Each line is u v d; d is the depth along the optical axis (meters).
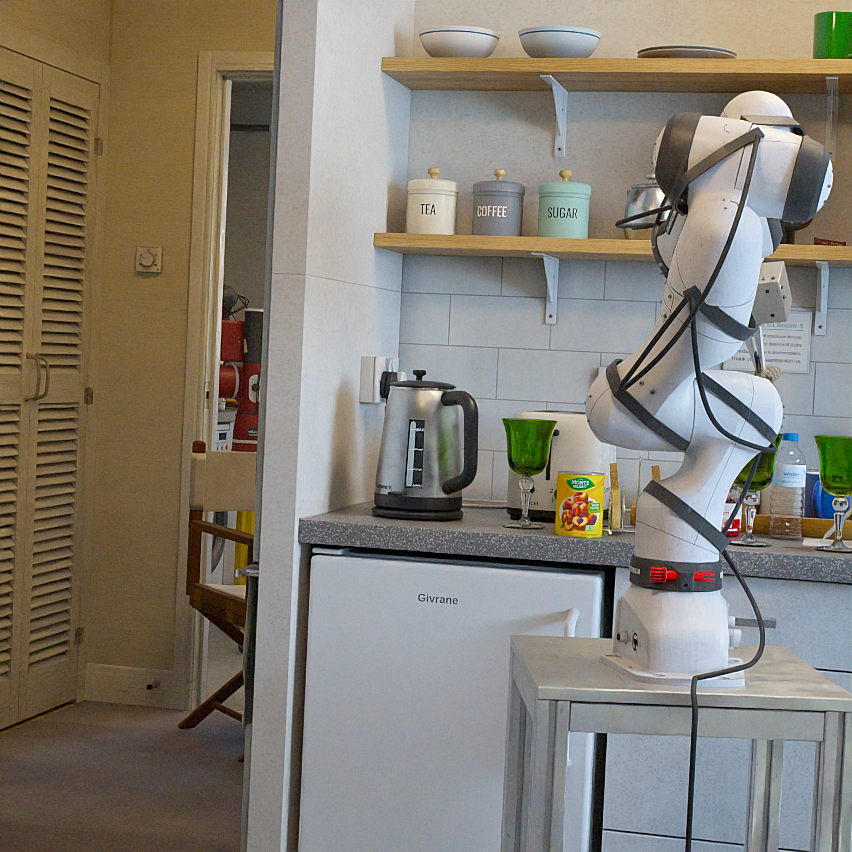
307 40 2.828
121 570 5.708
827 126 3.228
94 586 5.733
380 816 2.853
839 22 3.070
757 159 2.105
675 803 2.757
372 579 2.846
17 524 5.216
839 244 3.145
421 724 2.832
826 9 3.228
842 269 3.225
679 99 3.296
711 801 2.743
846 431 3.231
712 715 2.102
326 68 2.883
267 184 8.935
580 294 3.343
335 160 2.959
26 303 5.195
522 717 2.452
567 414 3.017
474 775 2.813
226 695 5.422
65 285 5.456
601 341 3.335
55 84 5.302
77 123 5.475
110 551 5.716
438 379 3.414
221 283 5.713
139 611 5.697
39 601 5.405
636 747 2.769
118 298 5.686
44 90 5.233
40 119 5.223
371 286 3.221
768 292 2.653
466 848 2.819
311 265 2.862
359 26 3.054
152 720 5.470
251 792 2.884
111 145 5.678
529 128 3.366
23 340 5.190
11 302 5.116
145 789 4.620
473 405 2.902
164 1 5.622
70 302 5.521
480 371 3.394
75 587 5.632
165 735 5.269
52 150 5.312
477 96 3.389
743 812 2.732
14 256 5.117
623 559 2.741
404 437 2.944
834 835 2.118
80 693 5.704
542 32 3.161
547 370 3.362
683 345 2.165
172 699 5.659
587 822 2.778
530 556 2.777
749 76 3.078
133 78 5.654
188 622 5.642
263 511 2.867
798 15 3.240
